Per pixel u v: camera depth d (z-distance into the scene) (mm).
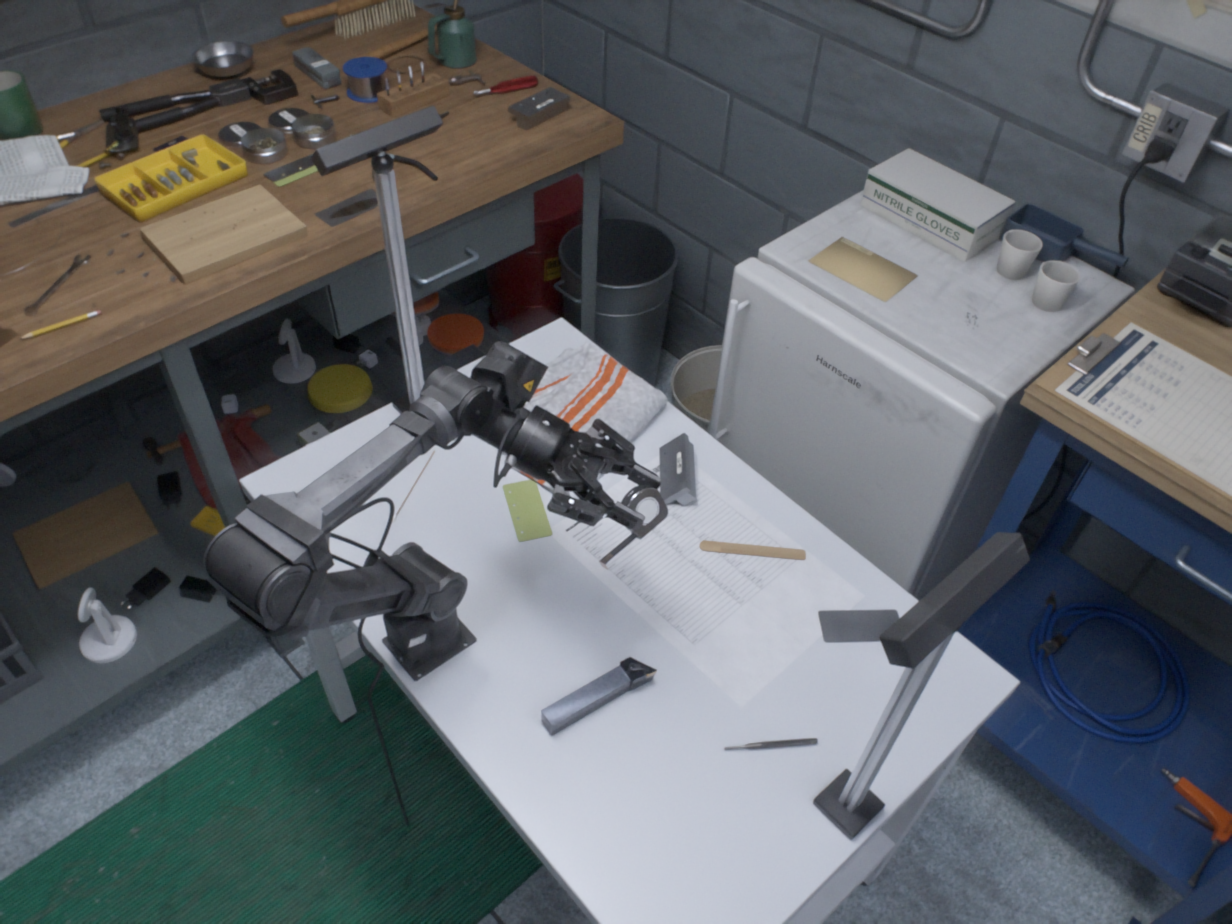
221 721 1911
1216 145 1413
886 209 1677
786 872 1067
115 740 1872
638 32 2193
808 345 1546
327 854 1742
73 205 1517
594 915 1027
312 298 1641
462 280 2745
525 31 2395
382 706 1945
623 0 2177
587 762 1143
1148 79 1458
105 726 1890
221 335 2279
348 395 2249
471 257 1716
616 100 2359
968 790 1890
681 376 2335
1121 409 1234
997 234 1650
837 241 1633
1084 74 1503
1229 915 1746
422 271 1693
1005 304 1542
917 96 1759
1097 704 1747
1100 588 1924
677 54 2138
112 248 1447
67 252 1435
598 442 1142
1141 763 1671
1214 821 1591
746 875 1063
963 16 1621
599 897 1040
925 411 1433
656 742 1165
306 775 1839
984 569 809
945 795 1881
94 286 1384
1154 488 1222
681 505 1417
